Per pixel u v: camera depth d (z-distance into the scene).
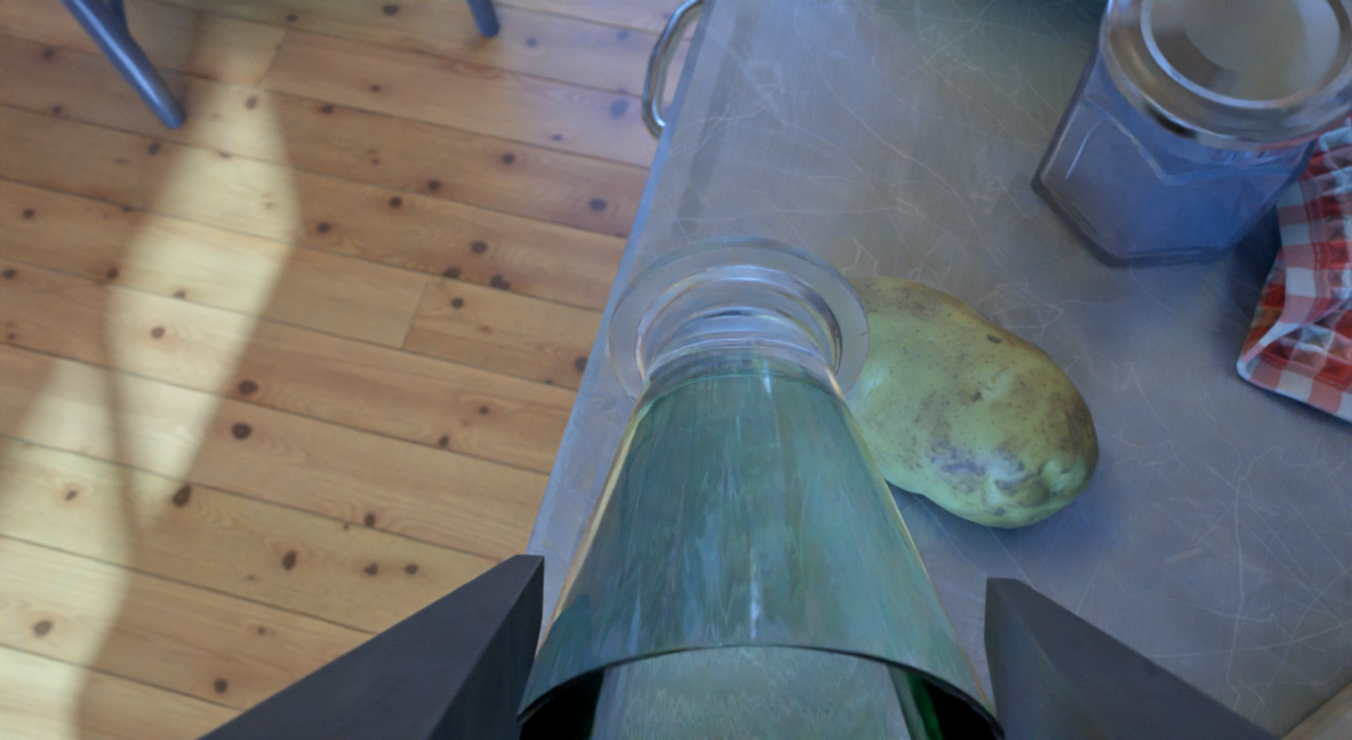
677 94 0.393
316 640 1.110
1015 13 0.398
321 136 1.370
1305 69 0.285
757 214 0.369
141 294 1.290
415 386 1.221
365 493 1.172
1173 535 0.317
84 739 1.085
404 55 1.416
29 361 1.261
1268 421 0.329
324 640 1.110
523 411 1.200
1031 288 0.352
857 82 0.390
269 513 1.169
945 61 0.391
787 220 0.368
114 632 1.126
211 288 1.288
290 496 1.175
